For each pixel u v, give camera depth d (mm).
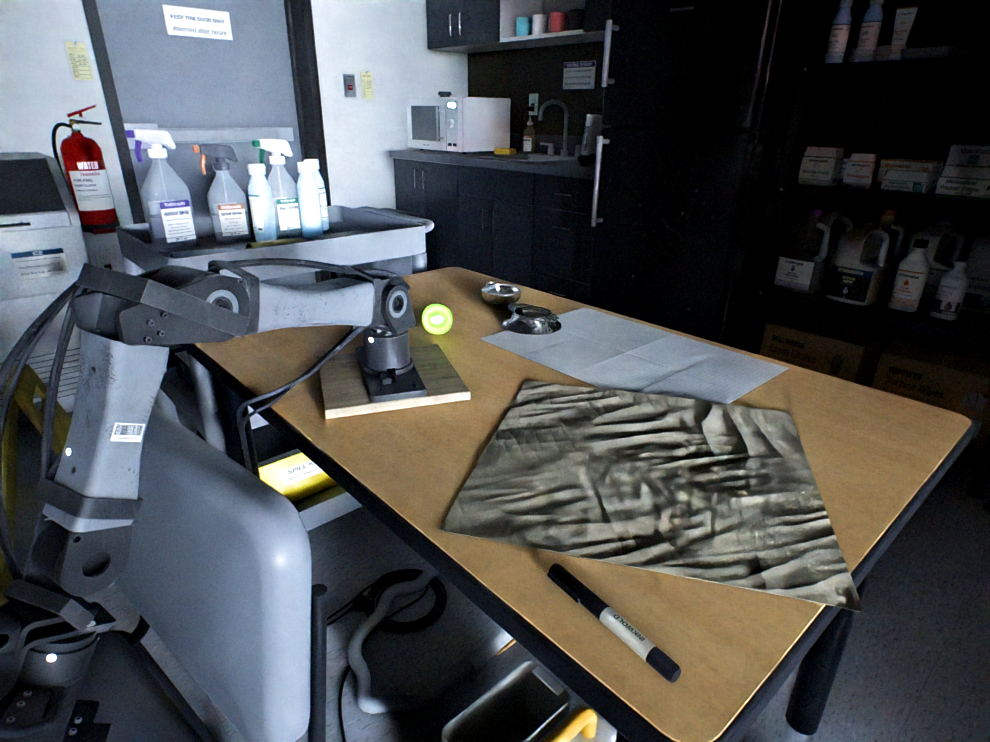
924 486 648
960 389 1946
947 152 2119
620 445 714
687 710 399
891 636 1413
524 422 765
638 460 684
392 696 1214
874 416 794
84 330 527
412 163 3469
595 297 2583
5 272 2072
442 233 3431
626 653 441
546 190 2760
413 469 663
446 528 568
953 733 1194
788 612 479
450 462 677
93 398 520
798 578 513
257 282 611
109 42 2685
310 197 1555
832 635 927
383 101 3463
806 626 466
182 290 531
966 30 2000
